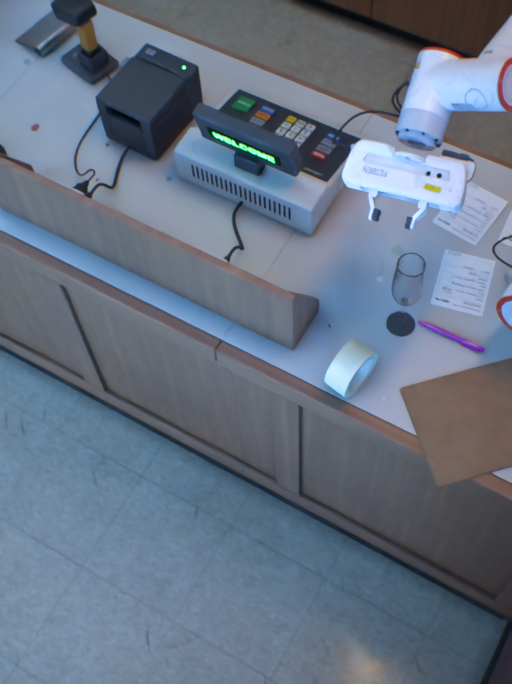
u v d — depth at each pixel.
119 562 2.619
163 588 2.580
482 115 3.325
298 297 1.724
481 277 1.930
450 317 1.890
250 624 2.525
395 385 1.824
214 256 1.799
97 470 2.751
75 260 1.991
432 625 2.504
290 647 2.492
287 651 2.488
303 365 1.852
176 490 2.712
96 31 2.308
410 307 1.905
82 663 2.494
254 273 1.958
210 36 3.560
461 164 1.469
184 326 1.905
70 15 2.078
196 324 1.906
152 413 2.599
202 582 2.583
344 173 1.522
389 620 2.515
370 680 2.445
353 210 2.024
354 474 2.156
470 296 1.910
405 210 2.018
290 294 1.708
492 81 1.395
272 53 3.506
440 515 2.081
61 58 2.250
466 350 1.853
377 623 2.513
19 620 2.554
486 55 1.429
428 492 2.010
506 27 1.457
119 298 1.942
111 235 1.875
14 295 2.399
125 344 2.259
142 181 2.084
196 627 2.527
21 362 2.930
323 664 2.469
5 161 1.881
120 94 2.027
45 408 2.852
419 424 1.780
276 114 2.093
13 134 2.163
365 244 1.981
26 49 2.289
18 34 2.314
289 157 1.832
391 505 2.193
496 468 1.732
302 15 3.593
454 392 1.808
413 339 1.870
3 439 2.809
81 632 2.533
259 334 1.886
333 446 2.084
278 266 1.964
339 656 2.477
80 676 2.479
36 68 2.258
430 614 2.518
